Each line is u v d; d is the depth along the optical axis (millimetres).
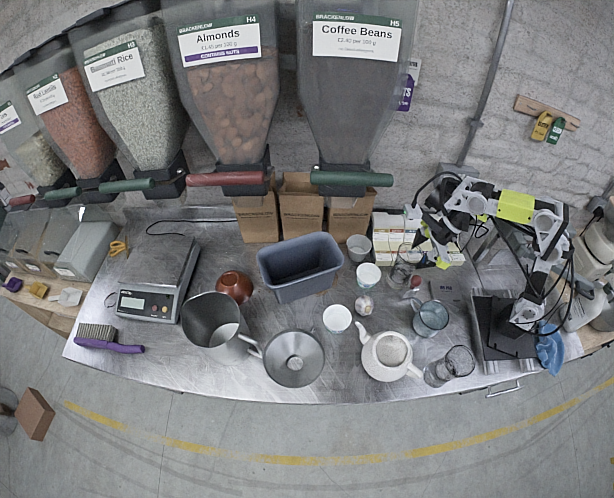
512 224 477
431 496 847
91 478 784
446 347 604
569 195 773
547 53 401
